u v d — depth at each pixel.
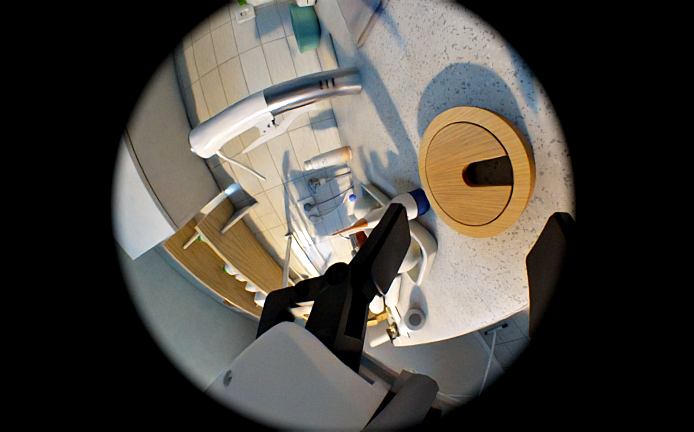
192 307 0.609
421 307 0.231
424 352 0.776
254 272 0.530
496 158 0.054
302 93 0.173
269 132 0.209
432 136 0.090
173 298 0.475
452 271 0.126
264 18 0.184
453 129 0.068
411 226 0.173
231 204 0.524
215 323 0.746
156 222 0.188
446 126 0.073
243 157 0.456
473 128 0.053
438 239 0.146
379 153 0.239
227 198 0.504
